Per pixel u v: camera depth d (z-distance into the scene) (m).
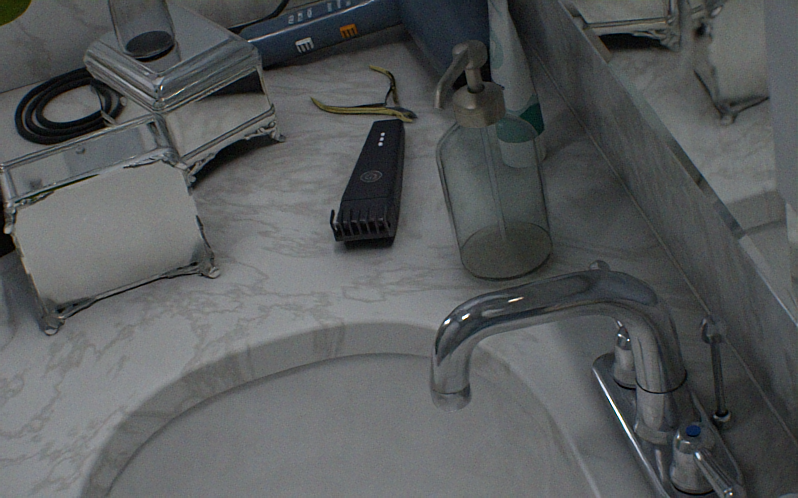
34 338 1.267
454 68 1.120
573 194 1.290
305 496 1.261
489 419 1.206
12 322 1.288
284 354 1.225
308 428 1.256
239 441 1.246
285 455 1.258
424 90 1.451
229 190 1.381
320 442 1.260
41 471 1.143
